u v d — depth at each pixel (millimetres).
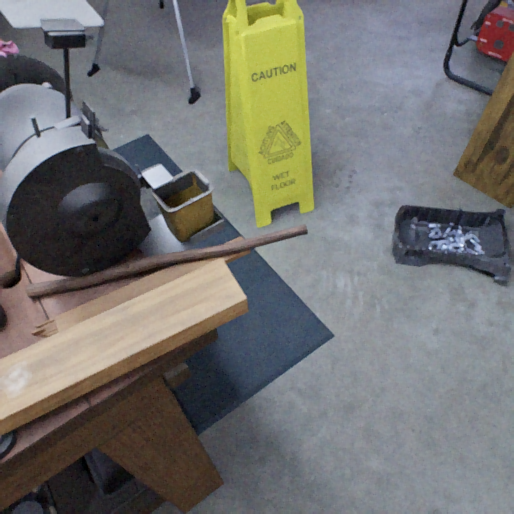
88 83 2716
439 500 1289
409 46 2796
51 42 496
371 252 1840
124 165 615
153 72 2756
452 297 1693
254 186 1801
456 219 1834
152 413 721
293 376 1535
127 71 2778
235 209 2023
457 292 1705
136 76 2738
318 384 1514
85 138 551
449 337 1595
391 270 1781
